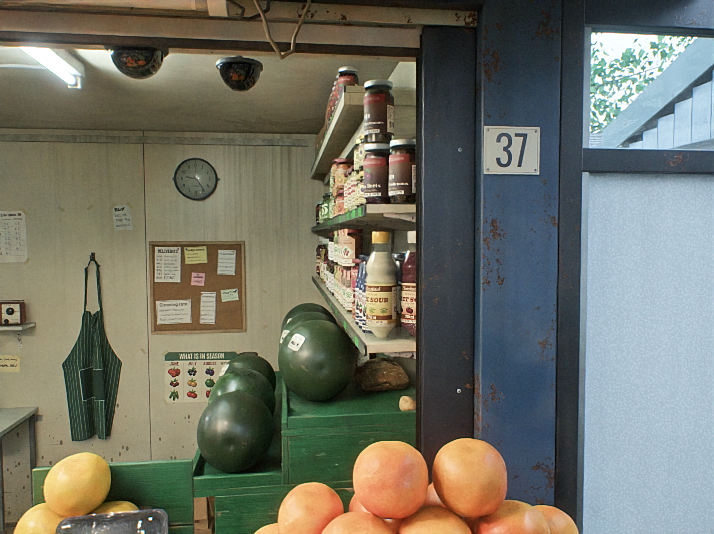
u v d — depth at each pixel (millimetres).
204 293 3383
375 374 1718
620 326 1090
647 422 1108
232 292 3404
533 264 1029
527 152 1014
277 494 1392
